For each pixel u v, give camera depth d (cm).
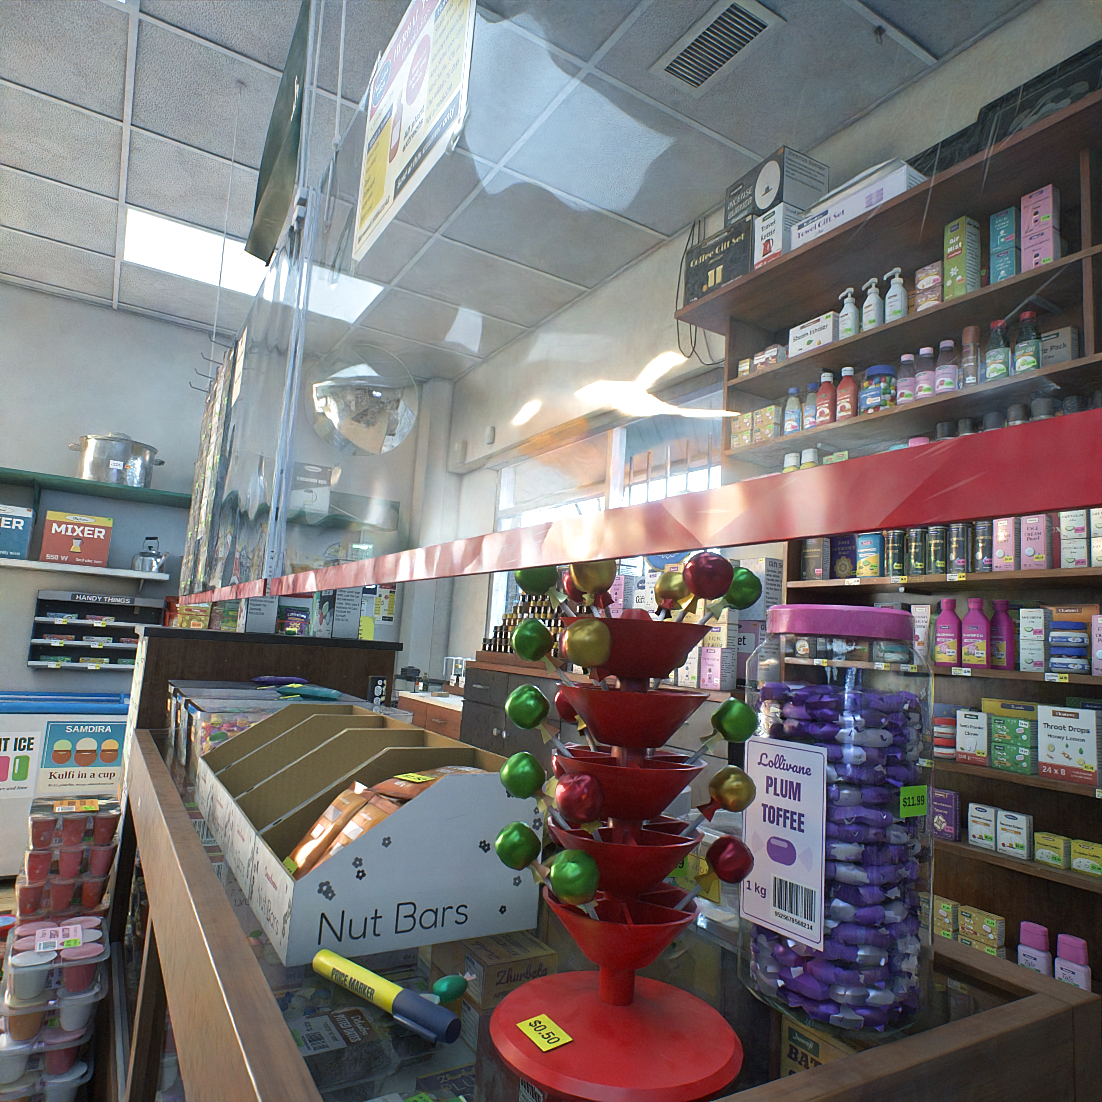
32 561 385.1
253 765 89.6
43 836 131.3
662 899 47.8
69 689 418.0
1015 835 164.5
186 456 457.6
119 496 426.9
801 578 224.0
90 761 364.9
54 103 268.6
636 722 44.4
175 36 234.1
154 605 424.9
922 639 187.9
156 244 363.0
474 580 488.2
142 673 158.2
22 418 416.5
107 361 439.8
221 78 250.6
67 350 429.9
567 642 41.9
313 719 93.6
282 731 104.8
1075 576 157.4
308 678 171.5
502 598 469.2
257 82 251.4
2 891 342.5
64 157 299.9
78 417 430.2
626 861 42.8
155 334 453.9
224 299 421.3
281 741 91.5
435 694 410.7
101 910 135.6
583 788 40.4
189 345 463.2
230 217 335.7
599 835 43.3
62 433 425.6
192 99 261.6
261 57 240.3
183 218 339.6
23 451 415.5
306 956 52.5
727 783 46.1
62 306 430.3
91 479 399.0
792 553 224.8
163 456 451.1
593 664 41.8
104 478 399.8
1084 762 154.1
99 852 134.9
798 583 218.7
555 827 45.3
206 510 172.5
